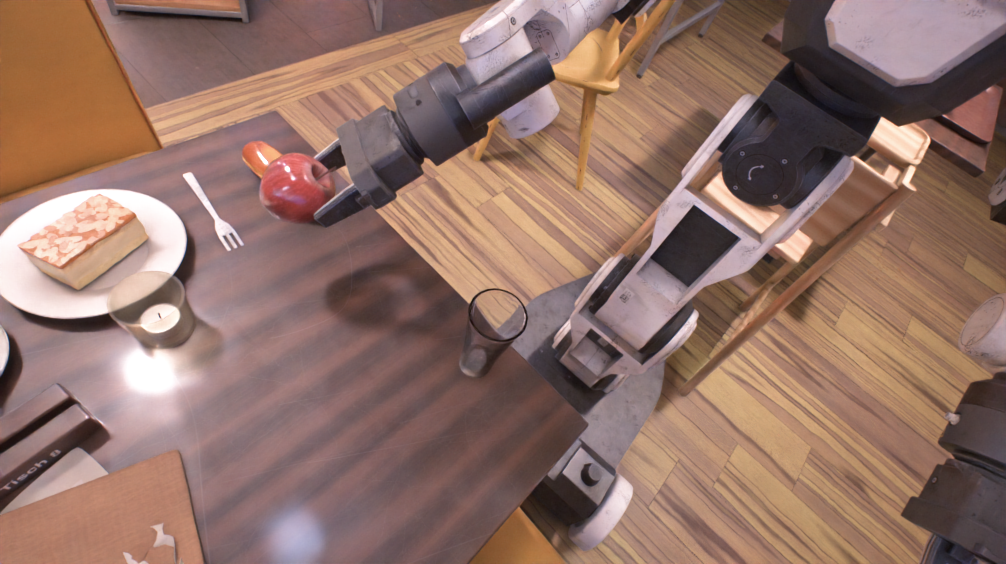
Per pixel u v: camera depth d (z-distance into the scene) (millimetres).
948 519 417
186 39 1907
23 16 791
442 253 1650
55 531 442
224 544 471
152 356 547
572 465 1145
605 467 1169
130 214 572
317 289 641
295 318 612
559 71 1598
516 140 2064
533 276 1692
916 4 444
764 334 1810
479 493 553
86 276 556
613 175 2096
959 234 2525
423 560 504
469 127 509
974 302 2237
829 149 633
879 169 2687
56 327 539
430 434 576
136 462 490
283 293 627
